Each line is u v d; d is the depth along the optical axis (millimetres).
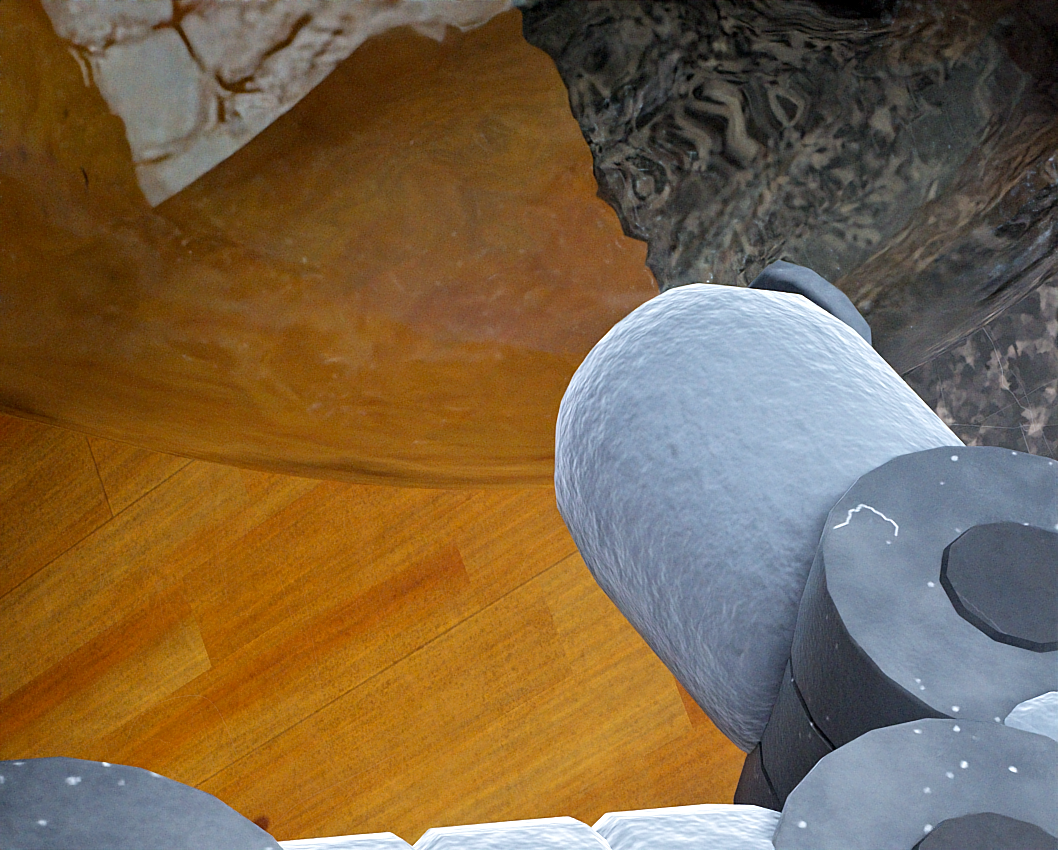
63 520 1702
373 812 1561
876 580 145
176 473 1645
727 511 153
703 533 154
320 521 1580
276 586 1601
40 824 104
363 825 1566
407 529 1543
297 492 1590
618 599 163
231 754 1624
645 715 1452
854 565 146
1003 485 153
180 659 1646
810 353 157
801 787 116
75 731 1699
